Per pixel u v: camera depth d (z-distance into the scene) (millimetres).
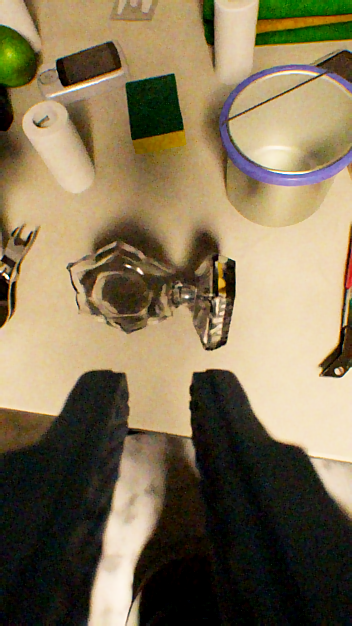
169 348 308
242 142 333
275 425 280
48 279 340
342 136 289
